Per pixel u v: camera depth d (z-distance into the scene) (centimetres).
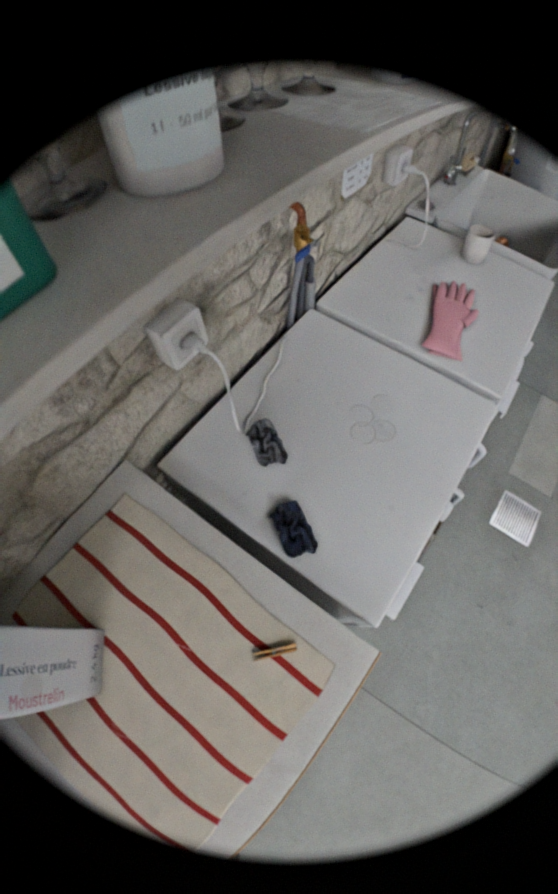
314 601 94.3
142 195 27.4
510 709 122.1
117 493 67.1
